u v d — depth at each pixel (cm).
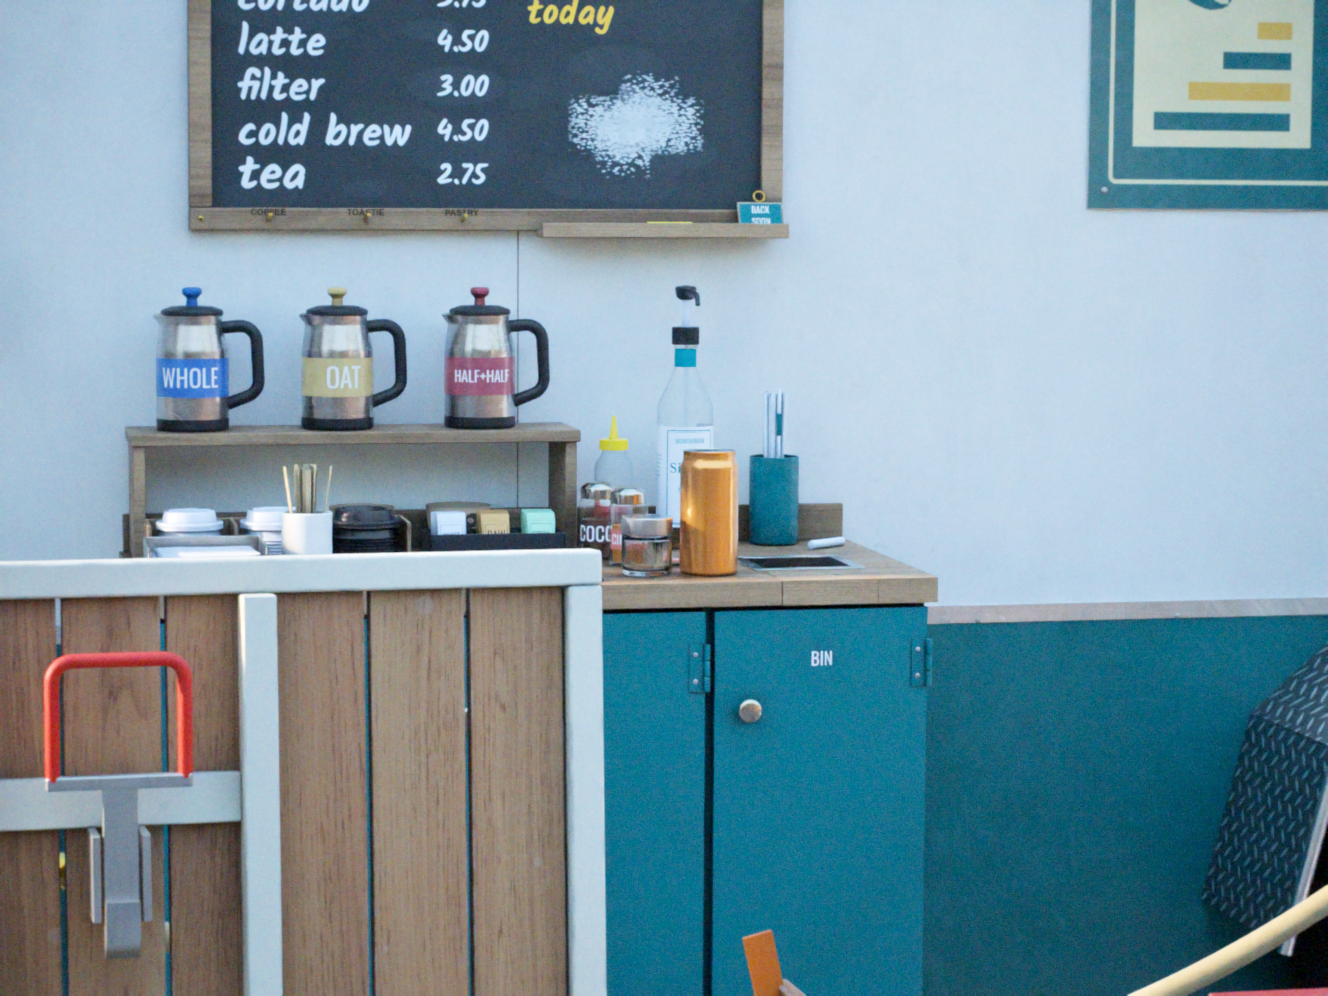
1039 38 440.5
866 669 396.3
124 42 414.5
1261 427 453.1
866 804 398.1
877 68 436.1
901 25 436.2
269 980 220.2
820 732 395.9
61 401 417.2
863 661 396.2
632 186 429.0
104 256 416.6
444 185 423.7
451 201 424.1
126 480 420.0
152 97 415.9
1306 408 454.2
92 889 214.5
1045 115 441.8
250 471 423.4
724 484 394.6
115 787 214.7
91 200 415.5
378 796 225.1
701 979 395.7
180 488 421.6
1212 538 453.1
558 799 228.3
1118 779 453.5
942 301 441.3
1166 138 445.0
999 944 452.2
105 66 414.2
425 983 226.3
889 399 441.0
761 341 436.4
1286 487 454.8
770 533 429.3
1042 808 451.5
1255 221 449.8
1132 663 452.3
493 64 423.5
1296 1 447.1
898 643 396.9
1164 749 454.6
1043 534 447.7
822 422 439.3
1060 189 443.3
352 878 224.8
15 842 219.0
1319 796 427.9
